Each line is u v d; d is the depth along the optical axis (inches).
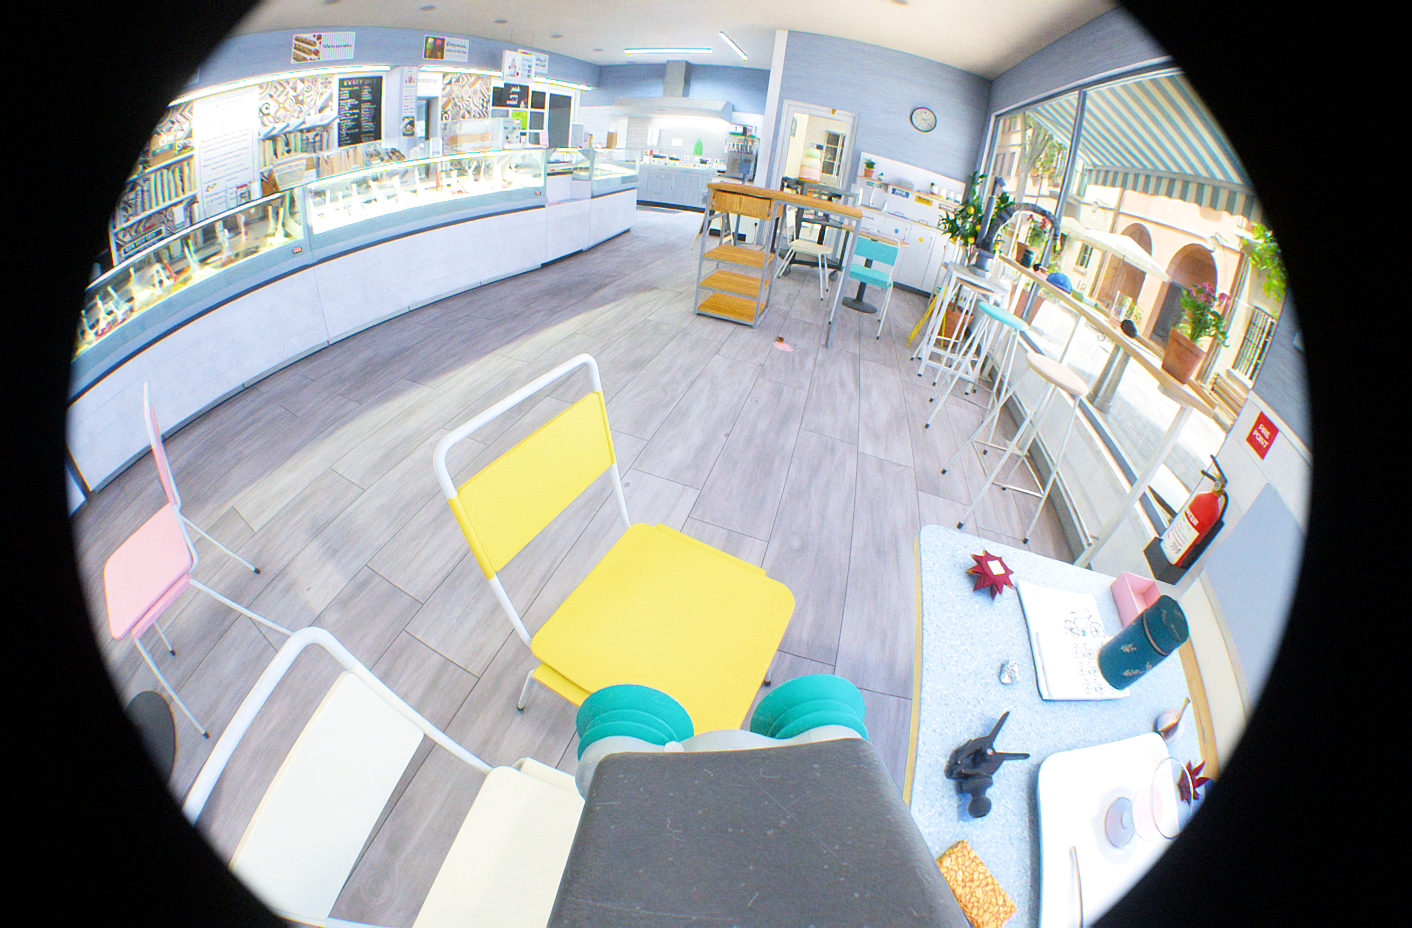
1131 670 12.85
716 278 126.29
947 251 176.82
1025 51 84.40
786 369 104.63
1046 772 11.39
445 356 94.25
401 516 55.76
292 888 5.89
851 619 51.44
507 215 127.48
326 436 66.82
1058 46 64.38
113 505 36.97
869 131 173.65
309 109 111.91
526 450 25.22
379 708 13.66
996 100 128.25
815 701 3.84
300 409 72.27
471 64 172.77
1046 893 6.57
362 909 16.36
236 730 7.05
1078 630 17.49
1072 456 70.99
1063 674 15.05
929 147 166.96
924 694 15.53
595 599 30.43
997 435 93.58
